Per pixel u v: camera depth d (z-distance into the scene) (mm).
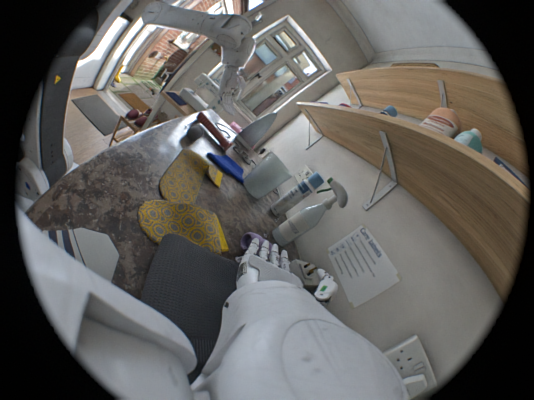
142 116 1024
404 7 332
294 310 57
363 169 557
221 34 269
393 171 389
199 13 219
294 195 561
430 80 266
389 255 322
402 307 218
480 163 87
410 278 246
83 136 625
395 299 243
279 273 164
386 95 553
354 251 402
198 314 111
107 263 87
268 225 488
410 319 185
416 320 174
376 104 683
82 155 593
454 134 207
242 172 590
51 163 140
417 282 227
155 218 180
